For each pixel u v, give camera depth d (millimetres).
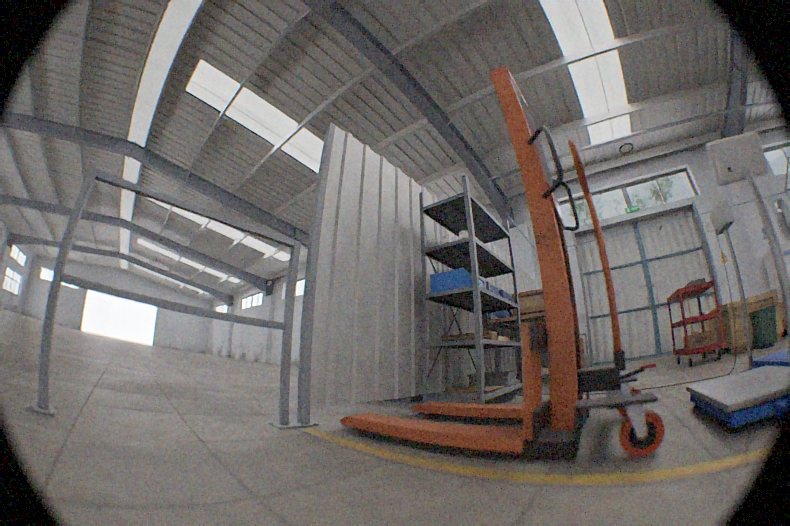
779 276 338
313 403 1429
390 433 1099
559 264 1009
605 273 1014
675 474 367
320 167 1850
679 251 4299
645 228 4526
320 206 1751
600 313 5313
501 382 2210
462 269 2049
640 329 4619
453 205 2354
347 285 1805
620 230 5333
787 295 304
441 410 1585
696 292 2165
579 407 692
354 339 1746
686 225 4239
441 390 2347
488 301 2427
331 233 1785
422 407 1671
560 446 710
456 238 3125
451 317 2699
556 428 852
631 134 3750
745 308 980
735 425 376
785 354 621
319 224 1720
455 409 1531
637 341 4611
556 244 1033
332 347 1594
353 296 1825
